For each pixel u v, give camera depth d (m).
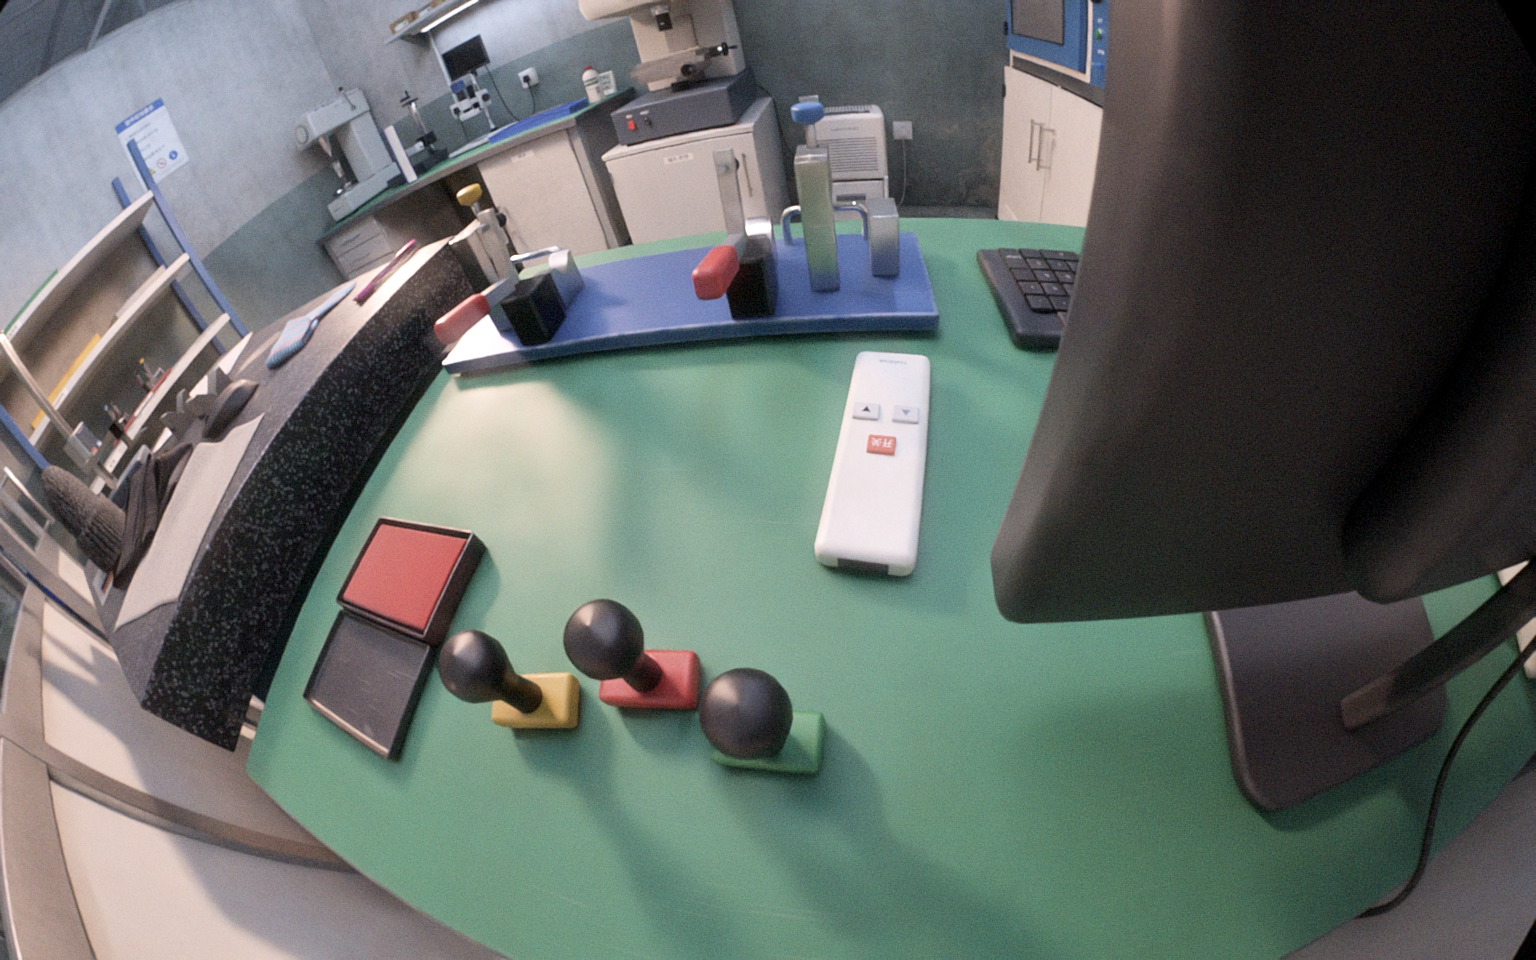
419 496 0.329
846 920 0.142
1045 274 0.328
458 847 0.175
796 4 1.471
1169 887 0.113
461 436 0.363
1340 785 0.093
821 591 0.231
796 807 0.174
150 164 0.738
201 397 0.374
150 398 0.987
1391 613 0.119
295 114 1.451
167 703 0.176
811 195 0.293
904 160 1.968
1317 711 0.117
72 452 0.283
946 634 0.207
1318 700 0.120
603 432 0.328
